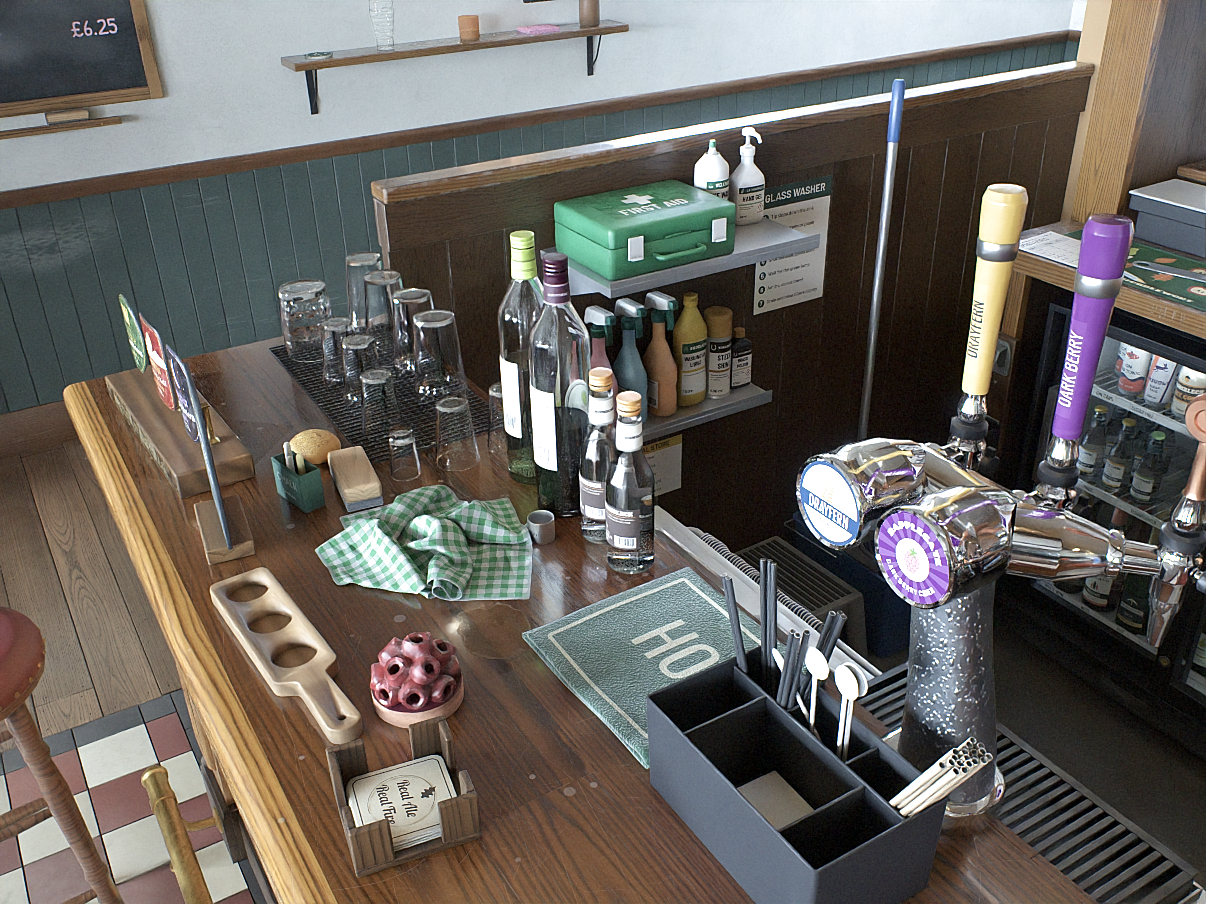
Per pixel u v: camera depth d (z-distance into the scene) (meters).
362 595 1.369
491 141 4.315
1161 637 0.913
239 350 2.023
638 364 2.392
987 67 5.539
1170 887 1.009
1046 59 5.735
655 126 4.674
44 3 3.361
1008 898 0.967
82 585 3.172
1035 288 2.501
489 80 4.208
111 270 3.784
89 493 3.614
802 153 2.494
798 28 4.848
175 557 1.449
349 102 3.969
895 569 0.922
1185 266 2.330
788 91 4.961
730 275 2.547
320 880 0.999
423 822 1.032
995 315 0.968
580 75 4.397
